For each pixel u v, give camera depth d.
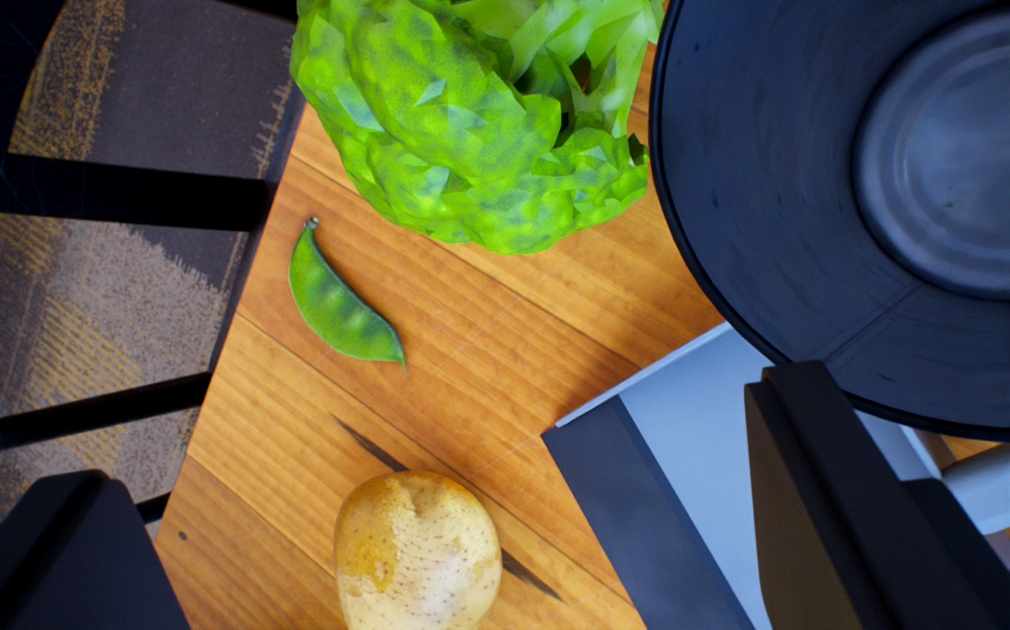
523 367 0.398
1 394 1.858
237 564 0.501
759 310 0.158
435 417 0.425
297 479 0.473
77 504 0.087
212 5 1.465
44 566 0.079
